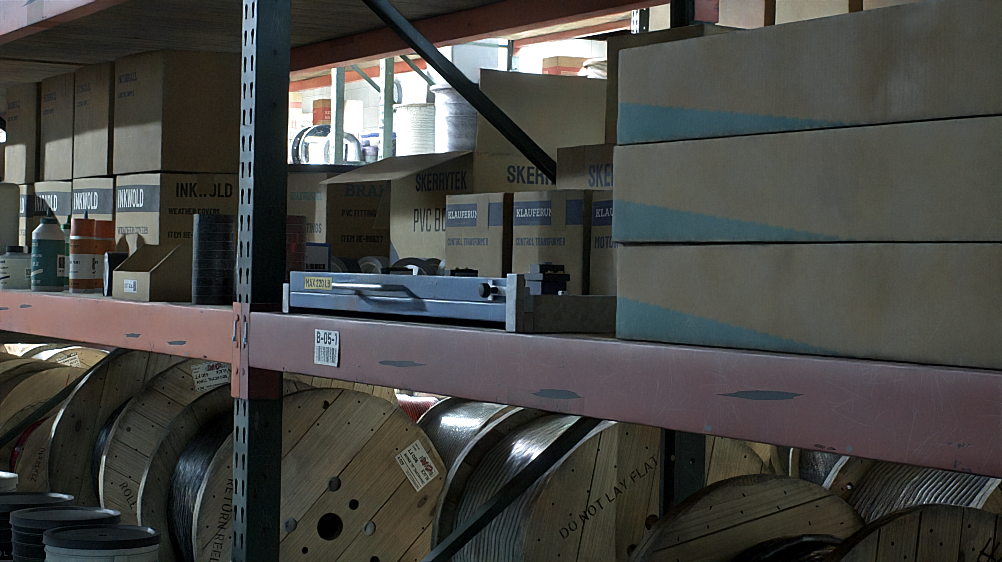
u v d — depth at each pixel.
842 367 2.088
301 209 4.915
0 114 9.042
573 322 2.781
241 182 3.647
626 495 4.481
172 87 5.106
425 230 4.540
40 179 6.094
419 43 3.788
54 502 5.574
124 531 5.068
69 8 4.633
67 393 6.626
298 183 4.934
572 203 3.229
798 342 2.212
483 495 4.734
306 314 3.472
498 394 2.754
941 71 2.008
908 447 1.993
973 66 1.967
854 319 2.125
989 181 1.945
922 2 2.036
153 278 4.226
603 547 4.457
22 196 6.261
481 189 4.367
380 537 5.204
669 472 4.169
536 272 2.991
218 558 4.988
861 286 2.115
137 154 5.239
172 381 5.821
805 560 3.423
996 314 1.931
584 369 2.551
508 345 2.731
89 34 5.754
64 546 4.854
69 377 7.670
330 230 4.789
